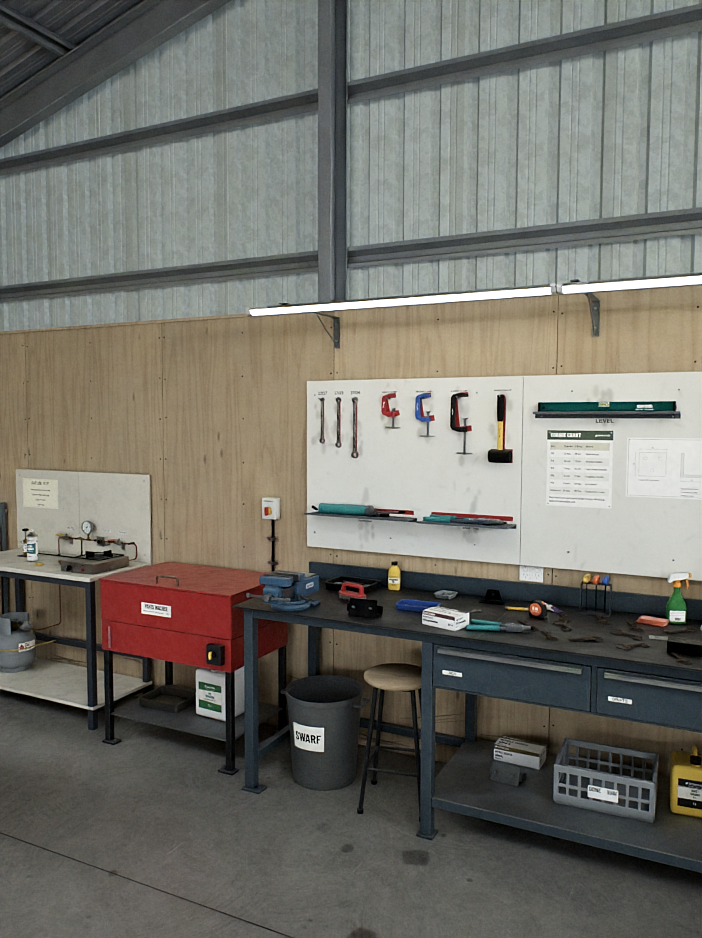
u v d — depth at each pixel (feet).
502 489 12.043
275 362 13.938
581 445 11.450
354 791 11.931
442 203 13.174
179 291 15.843
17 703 15.595
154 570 14.245
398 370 12.853
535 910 9.037
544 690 9.741
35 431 16.850
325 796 11.769
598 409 11.198
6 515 17.436
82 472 16.175
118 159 16.366
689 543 10.861
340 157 13.734
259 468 14.235
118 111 16.287
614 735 11.611
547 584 11.934
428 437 12.552
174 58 15.544
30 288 17.623
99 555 14.902
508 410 11.923
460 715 12.723
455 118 12.986
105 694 13.667
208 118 15.037
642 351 11.103
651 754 10.706
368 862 10.010
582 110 12.048
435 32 13.135
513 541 12.013
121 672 16.122
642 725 11.418
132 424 15.572
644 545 11.136
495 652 10.043
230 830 10.781
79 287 17.075
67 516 16.453
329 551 13.665
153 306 16.177
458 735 12.761
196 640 12.631
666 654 9.292
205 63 15.210
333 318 13.273
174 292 15.903
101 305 16.834
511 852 10.254
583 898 9.268
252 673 11.785
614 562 11.341
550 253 12.487
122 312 16.578
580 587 11.306
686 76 11.374
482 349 12.177
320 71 13.098
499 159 12.685
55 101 16.328
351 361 13.240
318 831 10.763
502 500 12.053
